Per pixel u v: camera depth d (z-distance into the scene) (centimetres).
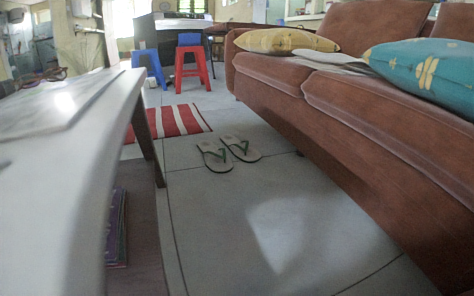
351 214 52.5
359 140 45.1
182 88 177.2
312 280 35.0
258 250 43.5
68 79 34.4
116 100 19.5
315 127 61.0
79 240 5.8
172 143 88.9
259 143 90.1
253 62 88.8
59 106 17.4
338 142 52.3
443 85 22.3
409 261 34.6
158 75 161.1
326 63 55.5
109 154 12.3
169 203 57.1
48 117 14.6
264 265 39.6
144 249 29.7
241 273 37.7
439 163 23.6
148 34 187.5
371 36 70.1
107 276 23.6
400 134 30.6
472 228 18.5
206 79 160.5
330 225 49.5
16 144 11.0
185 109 126.2
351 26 79.2
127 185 44.6
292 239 46.2
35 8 283.0
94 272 5.7
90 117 15.4
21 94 26.3
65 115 14.9
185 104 134.9
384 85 40.5
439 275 22.0
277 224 50.9
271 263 40.0
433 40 24.6
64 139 11.8
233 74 123.2
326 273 36.3
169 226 49.4
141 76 33.9
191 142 90.0
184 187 63.8
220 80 207.6
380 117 34.8
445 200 24.6
